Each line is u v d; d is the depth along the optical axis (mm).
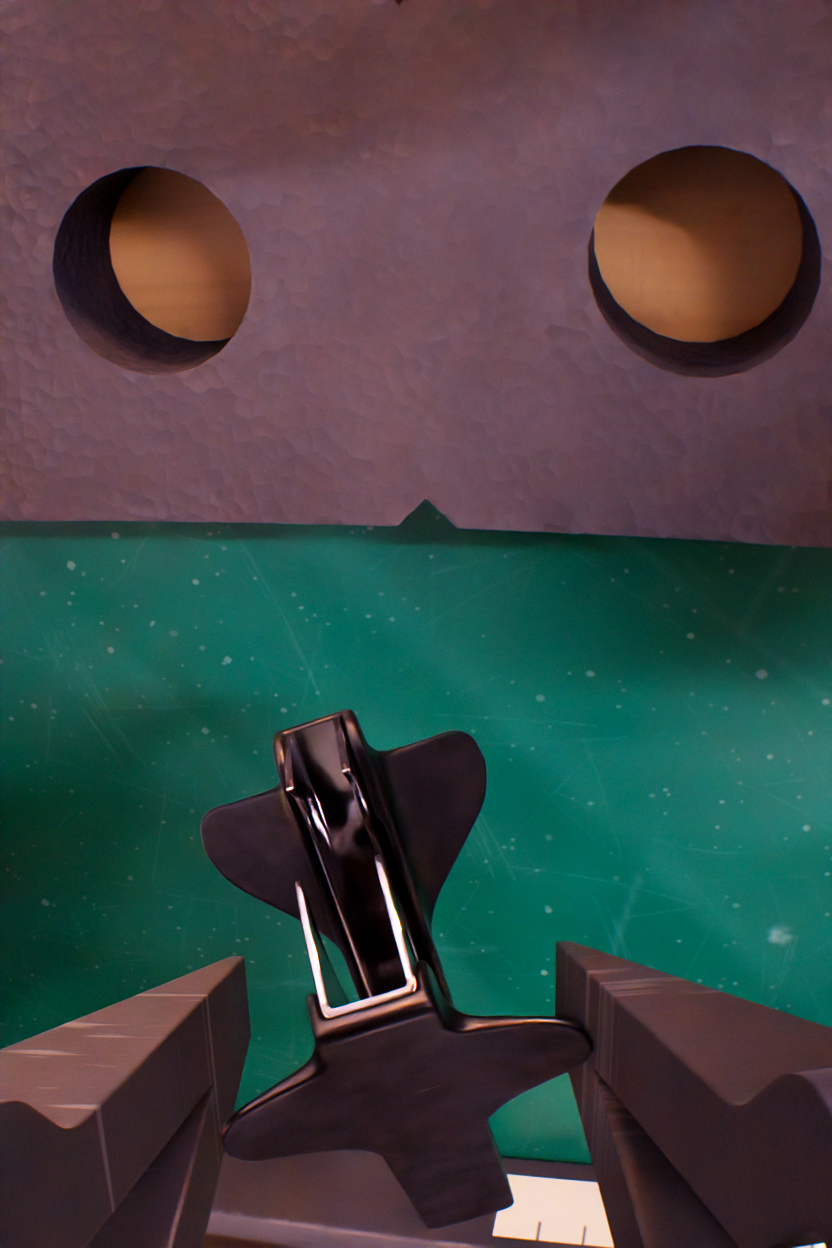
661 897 233
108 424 185
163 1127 109
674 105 138
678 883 230
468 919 250
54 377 184
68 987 297
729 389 154
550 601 210
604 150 143
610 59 137
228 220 185
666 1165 110
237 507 186
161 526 226
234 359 174
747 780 215
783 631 199
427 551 213
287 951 269
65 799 267
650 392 158
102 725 254
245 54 151
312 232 161
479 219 153
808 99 132
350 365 169
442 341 163
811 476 156
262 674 236
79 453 189
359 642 226
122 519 193
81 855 274
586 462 165
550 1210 264
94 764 260
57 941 290
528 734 224
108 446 187
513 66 141
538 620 213
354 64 147
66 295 179
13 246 175
